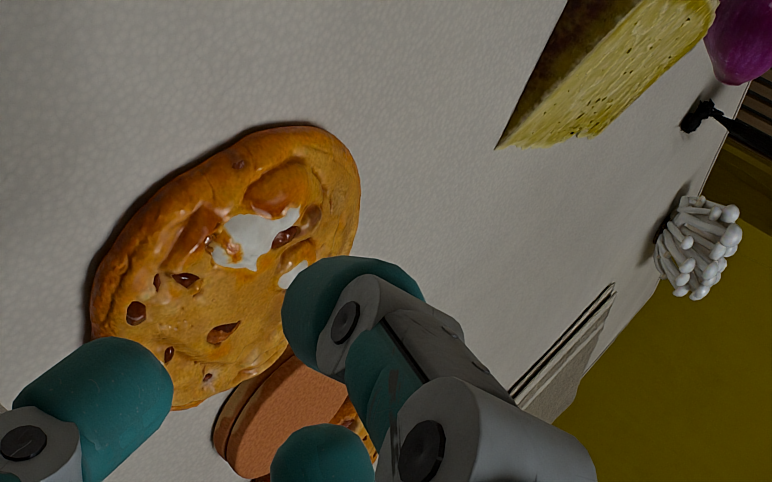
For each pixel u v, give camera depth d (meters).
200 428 0.304
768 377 1.280
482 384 0.075
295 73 0.225
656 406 1.399
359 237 0.311
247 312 0.239
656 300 1.377
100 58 0.173
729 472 1.335
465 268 0.425
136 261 0.204
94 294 0.208
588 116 0.412
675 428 1.383
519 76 0.339
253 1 0.197
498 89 0.331
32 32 0.158
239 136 0.223
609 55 0.346
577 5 0.330
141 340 0.217
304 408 0.328
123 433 0.108
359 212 0.273
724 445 1.335
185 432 0.297
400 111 0.281
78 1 0.161
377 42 0.247
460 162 0.343
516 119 0.355
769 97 1.967
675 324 1.362
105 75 0.177
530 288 0.554
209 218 0.209
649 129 0.552
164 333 0.218
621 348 1.426
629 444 1.438
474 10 0.280
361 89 0.255
